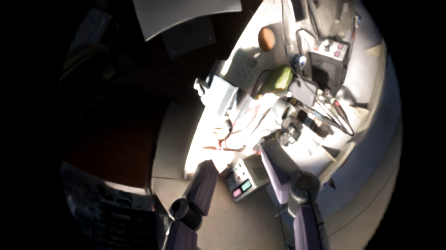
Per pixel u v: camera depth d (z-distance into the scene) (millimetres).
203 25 538
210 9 167
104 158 169
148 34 141
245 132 346
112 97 365
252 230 306
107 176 146
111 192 213
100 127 208
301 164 438
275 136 436
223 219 311
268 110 328
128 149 295
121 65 396
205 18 504
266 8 121
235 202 385
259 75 229
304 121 415
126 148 289
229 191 451
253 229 312
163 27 151
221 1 157
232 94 153
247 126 310
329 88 247
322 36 196
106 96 320
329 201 231
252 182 353
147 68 554
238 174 422
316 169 354
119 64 379
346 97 243
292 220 359
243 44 169
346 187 177
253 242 253
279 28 160
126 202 303
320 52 186
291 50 211
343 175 212
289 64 241
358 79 159
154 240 345
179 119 700
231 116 195
